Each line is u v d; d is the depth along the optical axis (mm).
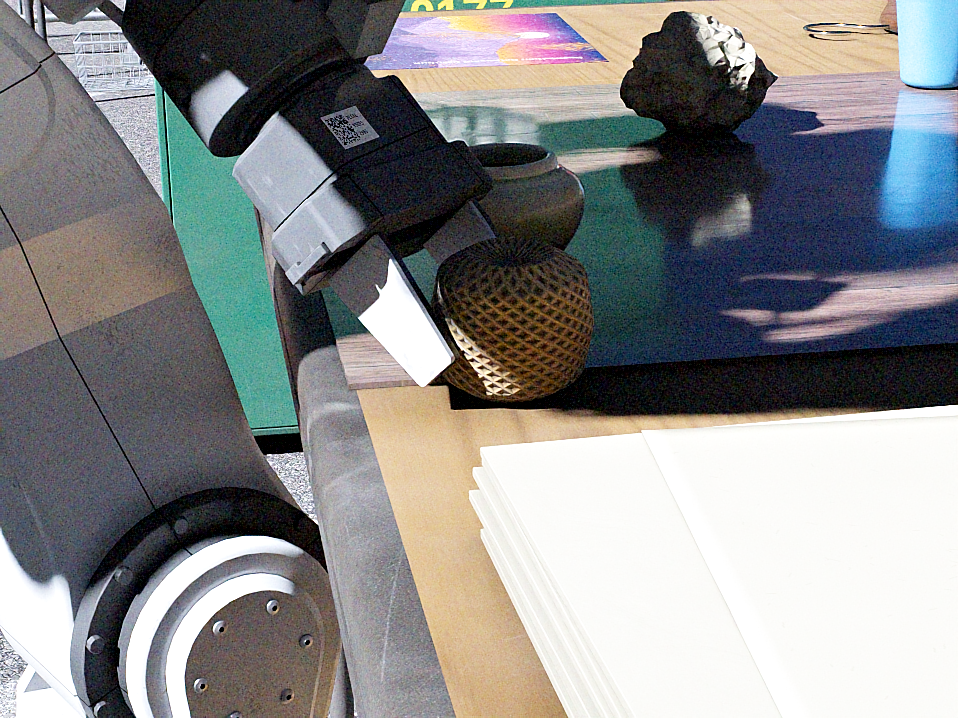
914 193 1117
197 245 2658
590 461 632
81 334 842
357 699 615
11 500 879
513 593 606
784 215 1072
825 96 1416
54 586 872
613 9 1897
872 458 629
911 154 1219
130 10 797
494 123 1339
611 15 1857
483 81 1517
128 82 5802
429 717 537
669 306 907
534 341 761
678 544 566
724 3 1925
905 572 543
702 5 1914
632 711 471
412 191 780
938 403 779
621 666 493
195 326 874
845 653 497
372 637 590
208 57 780
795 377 813
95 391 853
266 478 917
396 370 822
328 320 904
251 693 886
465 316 764
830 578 540
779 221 1059
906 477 612
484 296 759
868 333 861
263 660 885
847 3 1910
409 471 717
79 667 873
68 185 793
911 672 486
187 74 789
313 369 838
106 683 878
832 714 466
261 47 775
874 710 468
